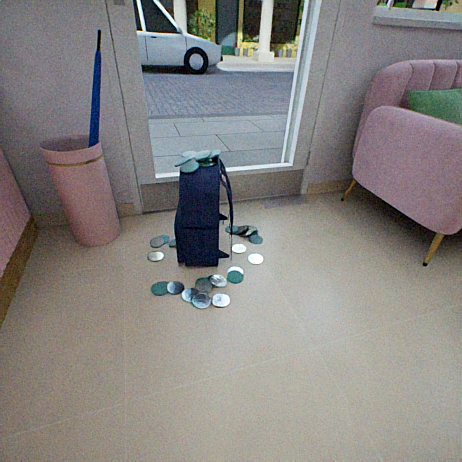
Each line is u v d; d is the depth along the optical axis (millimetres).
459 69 1439
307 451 701
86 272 1177
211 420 749
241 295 1110
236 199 1705
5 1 954
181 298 1085
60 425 725
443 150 1085
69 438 703
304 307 1074
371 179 1452
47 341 915
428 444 724
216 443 707
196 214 1055
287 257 1312
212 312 1037
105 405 767
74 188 1136
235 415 761
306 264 1277
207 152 1055
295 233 1473
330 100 1524
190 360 883
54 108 1167
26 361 858
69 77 1124
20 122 1159
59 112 1180
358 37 1379
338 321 1028
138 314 1016
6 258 1037
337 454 699
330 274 1230
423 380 861
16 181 1280
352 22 1331
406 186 1263
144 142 1353
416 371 884
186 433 722
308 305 1083
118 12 1057
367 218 1627
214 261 1199
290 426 745
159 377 835
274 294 1122
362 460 691
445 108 1376
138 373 842
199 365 871
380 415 776
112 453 682
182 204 1026
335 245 1403
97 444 695
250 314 1037
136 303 1056
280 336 966
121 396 788
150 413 756
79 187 1139
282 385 831
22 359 862
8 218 1097
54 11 1004
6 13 971
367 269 1266
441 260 1340
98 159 1149
